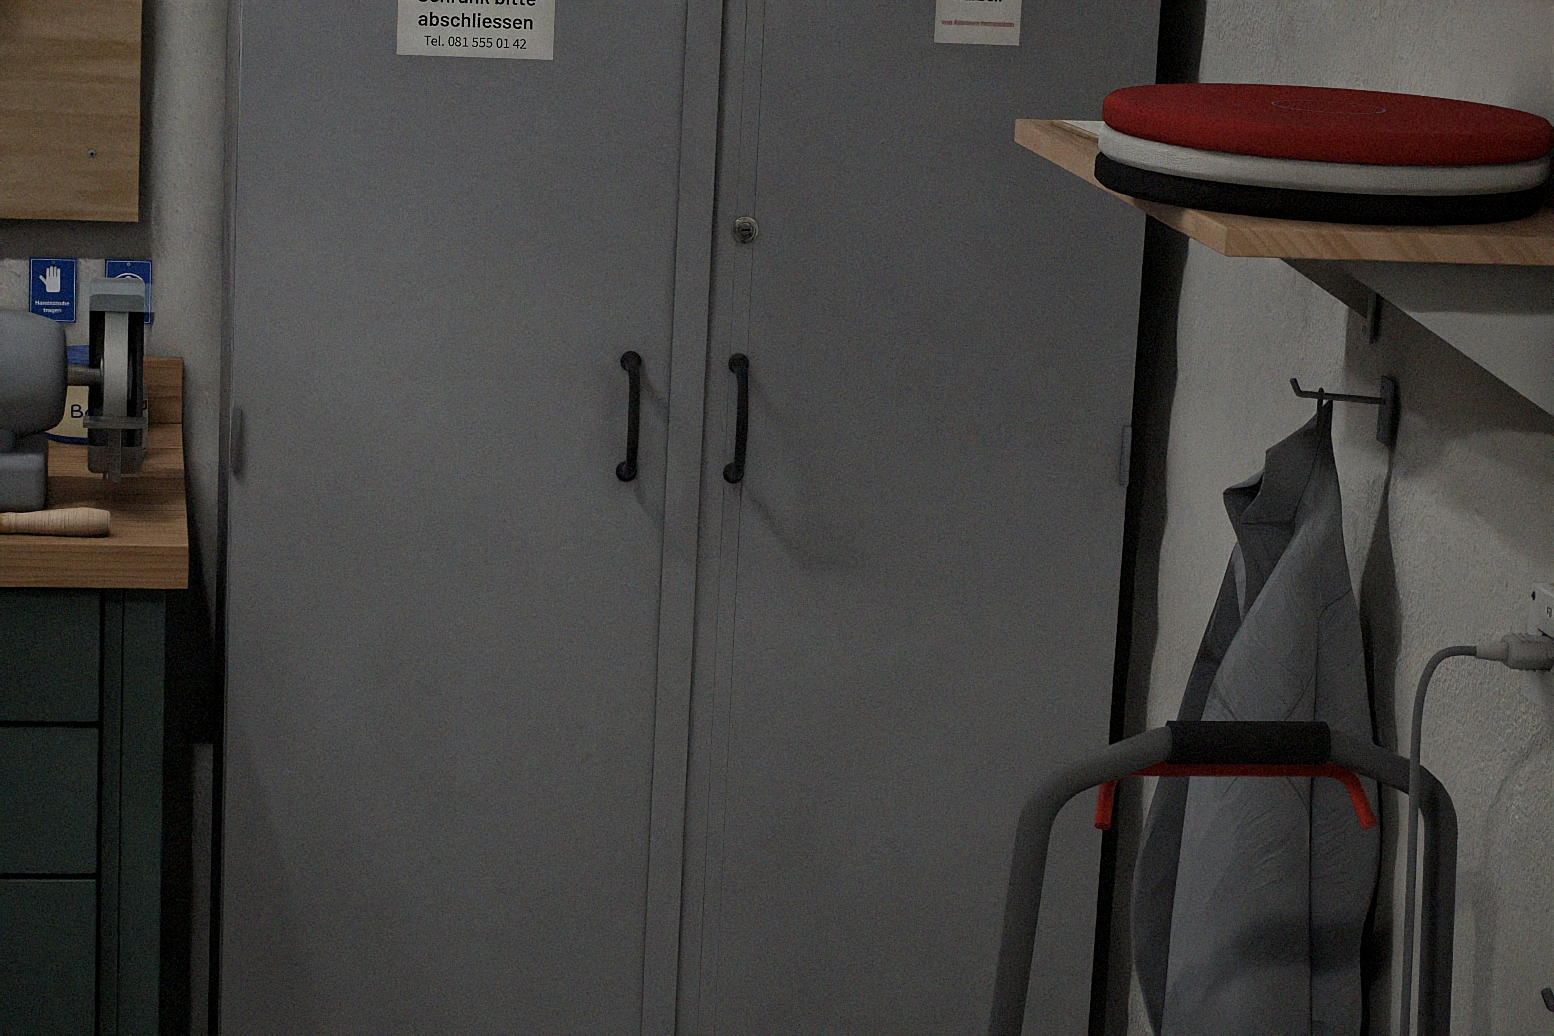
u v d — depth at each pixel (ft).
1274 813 10.419
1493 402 9.785
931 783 12.867
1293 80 11.533
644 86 12.206
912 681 12.779
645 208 12.291
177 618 13.879
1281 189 8.808
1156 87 9.503
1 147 13.284
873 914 12.934
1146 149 8.982
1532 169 8.988
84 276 13.552
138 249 13.571
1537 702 8.921
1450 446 10.101
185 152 13.517
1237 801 10.474
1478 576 9.821
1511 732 9.640
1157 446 12.947
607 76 12.180
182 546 11.749
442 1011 12.763
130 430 12.492
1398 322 10.486
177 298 13.622
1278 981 10.434
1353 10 10.946
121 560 11.726
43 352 12.020
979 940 13.016
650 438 12.456
